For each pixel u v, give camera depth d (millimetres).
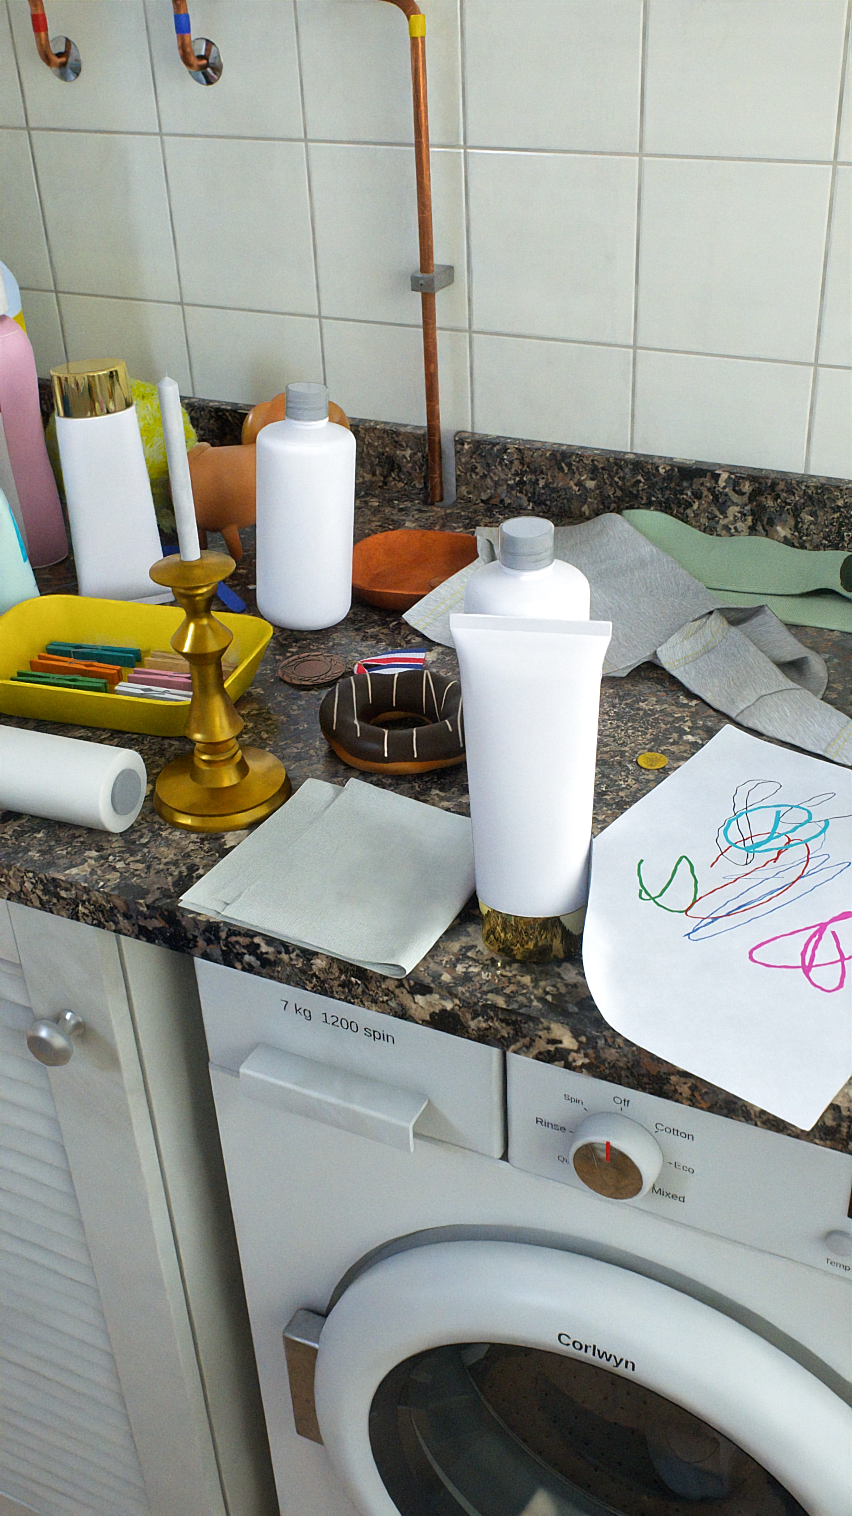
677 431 1261
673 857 882
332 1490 1209
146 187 1374
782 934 817
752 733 999
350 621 1167
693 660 1069
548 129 1184
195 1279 1144
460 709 972
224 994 950
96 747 919
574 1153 846
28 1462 1381
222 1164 1146
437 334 1316
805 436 1214
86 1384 1258
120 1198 1077
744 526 1256
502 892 786
